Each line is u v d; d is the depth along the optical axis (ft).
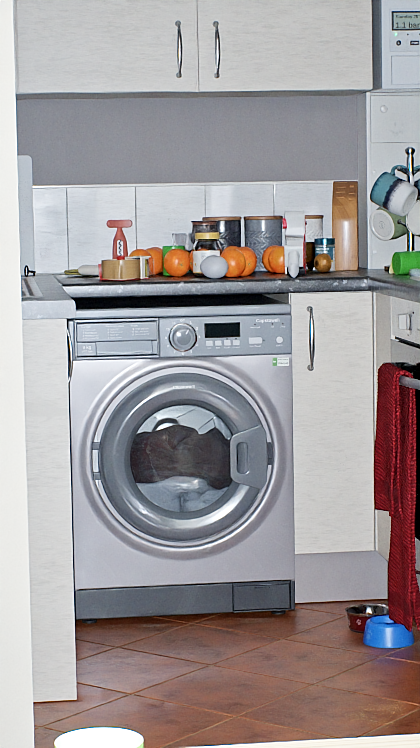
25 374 12.635
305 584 15.834
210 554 15.240
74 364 14.932
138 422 14.912
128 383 14.986
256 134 17.123
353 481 15.630
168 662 13.939
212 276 15.371
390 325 14.871
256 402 15.152
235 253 15.560
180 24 15.841
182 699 12.903
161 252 16.721
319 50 16.067
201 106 17.028
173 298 16.266
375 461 14.149
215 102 17.041
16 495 8.430
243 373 15.120
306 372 15.478
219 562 15.262
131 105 16.942
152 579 15.202
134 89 15.889
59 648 12.864
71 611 12.848
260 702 12.790
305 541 15.629
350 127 17.233
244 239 17.000
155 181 17.043
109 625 15.184
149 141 16.998
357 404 15.565
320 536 15.641
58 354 12.651
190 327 15.002
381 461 14.085
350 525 15.666
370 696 12.916
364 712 12.499
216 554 15.251
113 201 16.986
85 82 15.828
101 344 15.010
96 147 16.939
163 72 15.907
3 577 8.461
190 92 16.122
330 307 15.448
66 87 15.811
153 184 17.014
